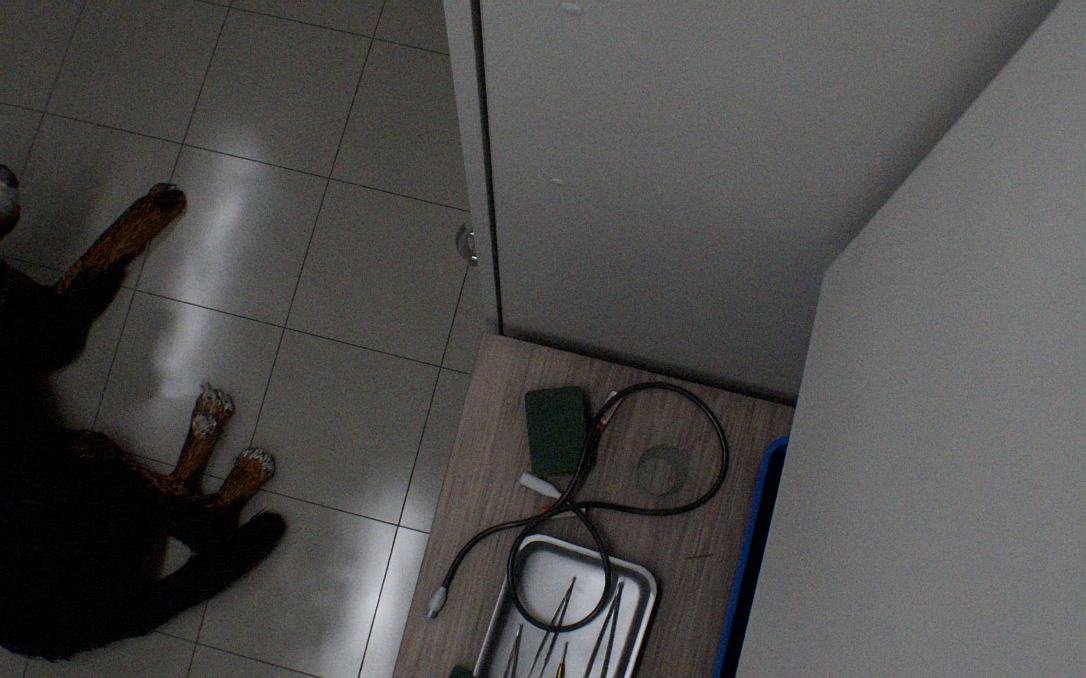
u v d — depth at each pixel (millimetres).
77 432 2233
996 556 432
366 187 2471
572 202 1000
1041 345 440
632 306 1273
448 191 2472
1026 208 493
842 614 628
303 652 2297
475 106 856
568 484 1468
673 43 687
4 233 2002
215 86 2508
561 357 1496
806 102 716
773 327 1216
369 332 2416
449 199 2469
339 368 2401
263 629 2304
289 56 2523
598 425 1467
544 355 1497
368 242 2450
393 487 2359
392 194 2469
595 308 1319
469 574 1446
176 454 2364
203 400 2333
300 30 2535
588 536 1456
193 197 2462
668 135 817
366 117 2500
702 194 909
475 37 756
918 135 719
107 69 2513
